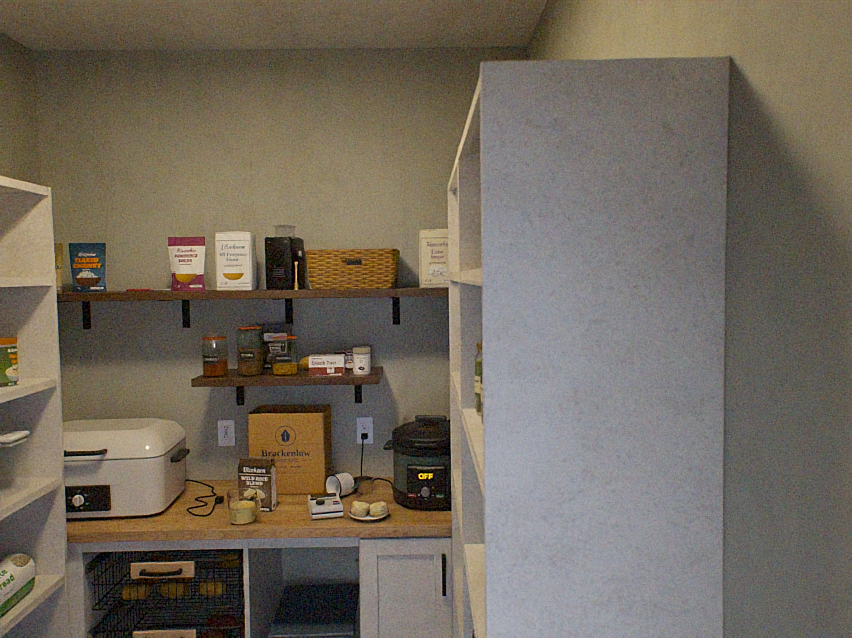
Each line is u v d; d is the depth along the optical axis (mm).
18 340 2380
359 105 2951
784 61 872
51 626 2442
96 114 2953
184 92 2947
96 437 2569
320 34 2762
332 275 2716
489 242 1036
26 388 2210
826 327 788
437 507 2590
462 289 1705
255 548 2593
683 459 1057
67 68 2942
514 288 1041
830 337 781
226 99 2949
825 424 793
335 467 3048
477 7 2508
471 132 1389
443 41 2862
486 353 1047
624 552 1066
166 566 2479
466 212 1694
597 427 1054
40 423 2398
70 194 2974
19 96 2834
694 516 1062
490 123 1026
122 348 3015
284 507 2667
